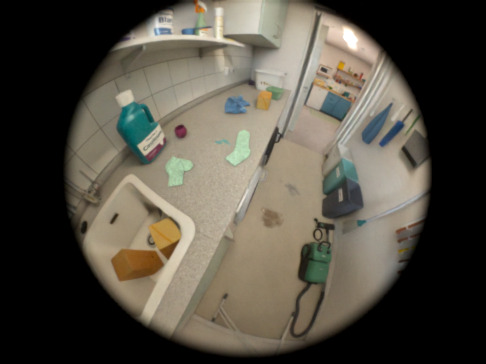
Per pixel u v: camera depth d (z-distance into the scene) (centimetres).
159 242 24.6
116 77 19.4
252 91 100.9
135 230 38.3
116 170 34.4
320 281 63.3
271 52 97.7
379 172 70.4
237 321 53.4
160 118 51.2
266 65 113.7
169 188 33.5
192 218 29.1
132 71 24.1
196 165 40.1
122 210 31.2
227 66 80.0
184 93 58.1
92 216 20.4
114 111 25.8
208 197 33.5
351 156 121.0
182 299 15.9
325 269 69.0
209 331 38.3
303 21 53.7
